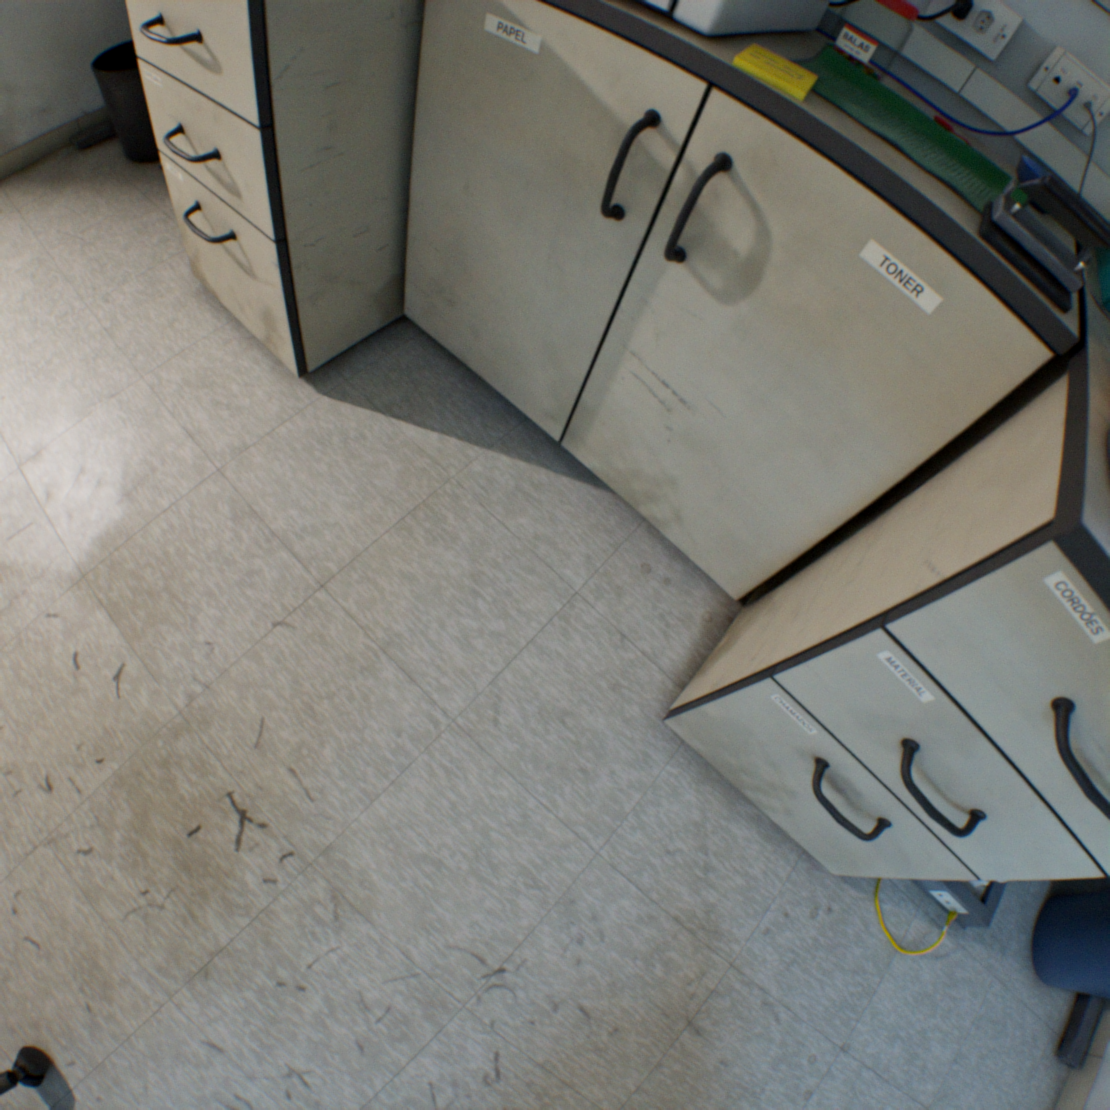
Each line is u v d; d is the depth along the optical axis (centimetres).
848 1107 68.6
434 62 64.3
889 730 53.0
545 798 84.6
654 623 100.3
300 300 88.5
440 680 89.2
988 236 39.2
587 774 87.3
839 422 62.6
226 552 90.4
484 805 82.5
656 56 47.7
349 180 76.9
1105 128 47.5
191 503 92.4
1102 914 72.9
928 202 40.5
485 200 76.7
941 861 59.7
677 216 59.6
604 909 79.0
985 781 46.6
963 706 43.8
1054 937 80.6
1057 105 48.9
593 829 83.9
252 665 84.0
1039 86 49.0
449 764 84.1
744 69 43.7
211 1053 59.1
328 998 66.5
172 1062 57.1
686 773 90.2
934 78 60.3
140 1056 56.2
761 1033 73.5
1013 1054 74.5
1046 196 35.1
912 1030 75.8
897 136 45.3
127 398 98.0
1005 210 38.1
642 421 86.0
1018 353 42.9
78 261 109.9
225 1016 62.1
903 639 44.8
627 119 54.9
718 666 85.1
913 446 57.3
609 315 76.6
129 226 117.1
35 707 73.0
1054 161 54.7
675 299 67.7
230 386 103.4
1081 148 51.7
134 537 87.8
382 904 73.7
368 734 83.6
